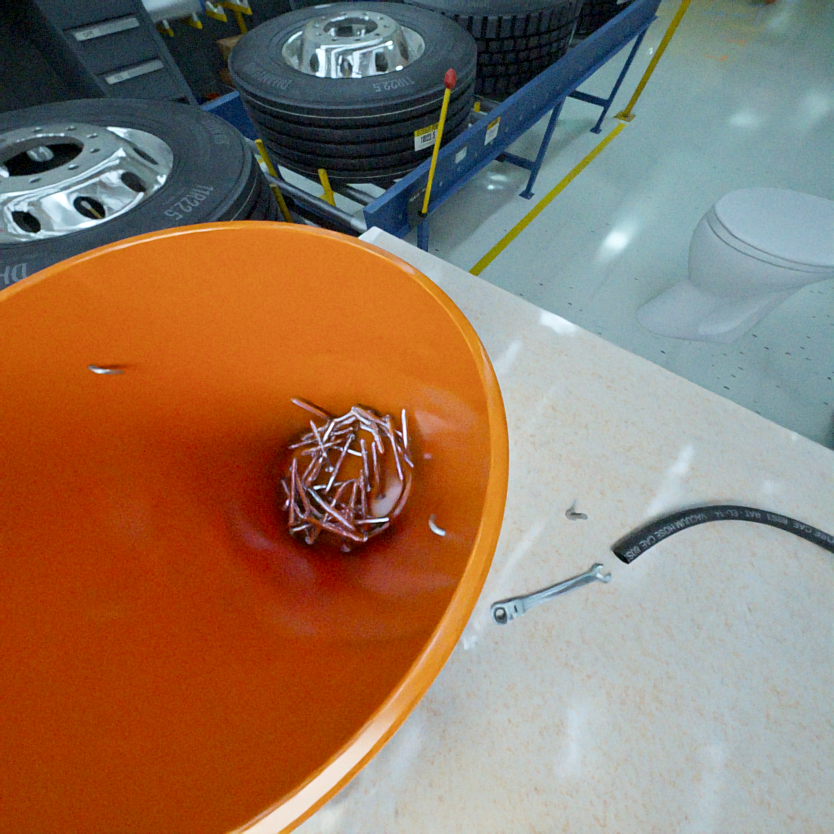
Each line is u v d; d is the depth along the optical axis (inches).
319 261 6.22
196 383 8.32
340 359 9.87
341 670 3.88
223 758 3.18
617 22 60.18
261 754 3.06
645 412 15.93
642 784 9.84
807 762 10.15
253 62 38.26
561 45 52.54
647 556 12.86
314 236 5.68
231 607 6.73
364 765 2.57
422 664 2.84
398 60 40.03
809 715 10.69
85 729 3.60
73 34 52.59
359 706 2.95
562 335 18.14
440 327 5.30
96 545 5.93
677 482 14.30
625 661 11.26
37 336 5.28
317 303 7.48
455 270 20.46
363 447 12.05
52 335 5.44
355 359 9.64
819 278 39.58
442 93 37.48
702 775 9.96
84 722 3.67
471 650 11.31
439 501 6.42
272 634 5.85
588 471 14.45
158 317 6.60
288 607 7.05
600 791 9.75
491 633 11.55
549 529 13.26
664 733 10.40
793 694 10.93
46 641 4.37
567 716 10.54
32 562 4.96
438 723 10.39
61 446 5.88
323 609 6.61
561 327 18.41
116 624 5.15
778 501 14.00
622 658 11.29
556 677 11.01
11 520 4.98
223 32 84.53
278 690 4.10
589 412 15.86
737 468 14.67
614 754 10.14
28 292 4.95
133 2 56.05
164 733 3.65
